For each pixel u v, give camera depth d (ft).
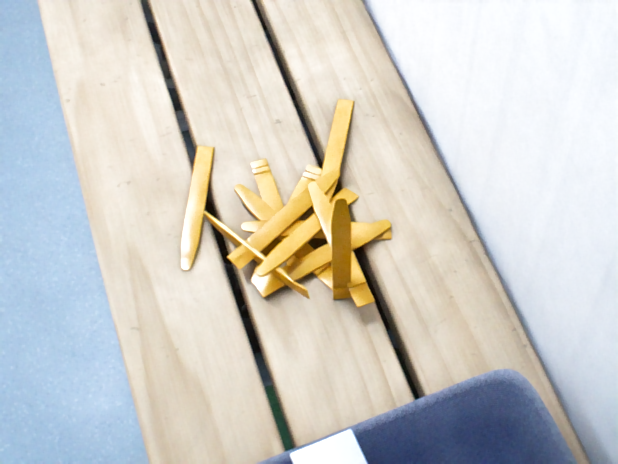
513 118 2.557
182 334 2.745
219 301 2.810
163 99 3.219
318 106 3.233
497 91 2.613
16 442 3.963
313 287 2.851
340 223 2.601
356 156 3.125
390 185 3.068
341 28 3.436
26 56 5.140
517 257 2.786
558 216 2.446
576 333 2.525
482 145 2.822
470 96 2.812
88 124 3.146
